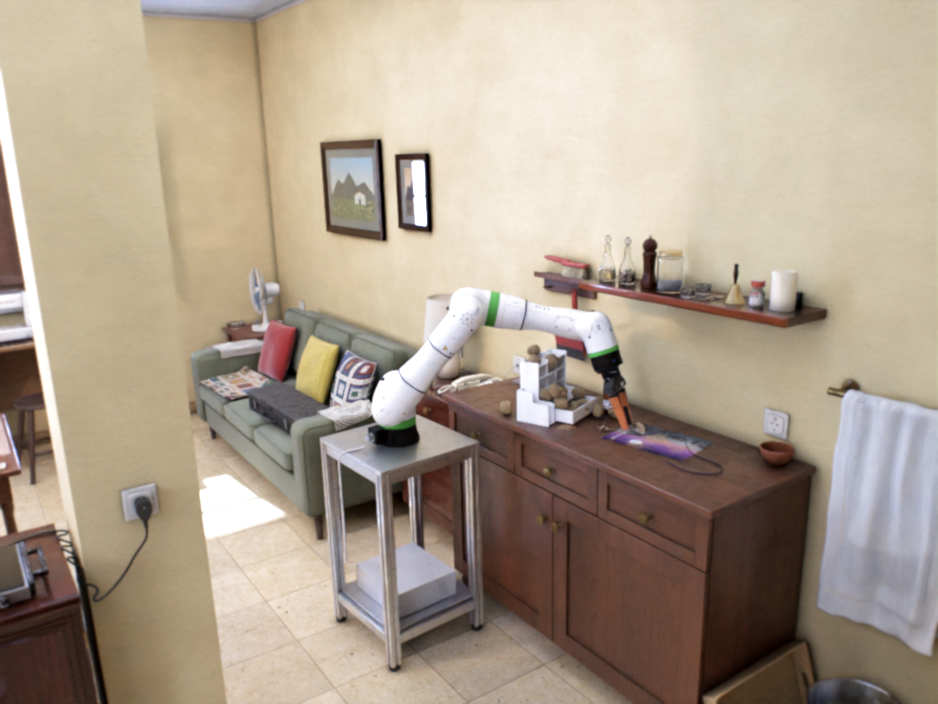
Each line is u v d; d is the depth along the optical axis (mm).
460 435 2847
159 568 2014
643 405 2837
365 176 4295
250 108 5395
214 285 5497
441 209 3743
